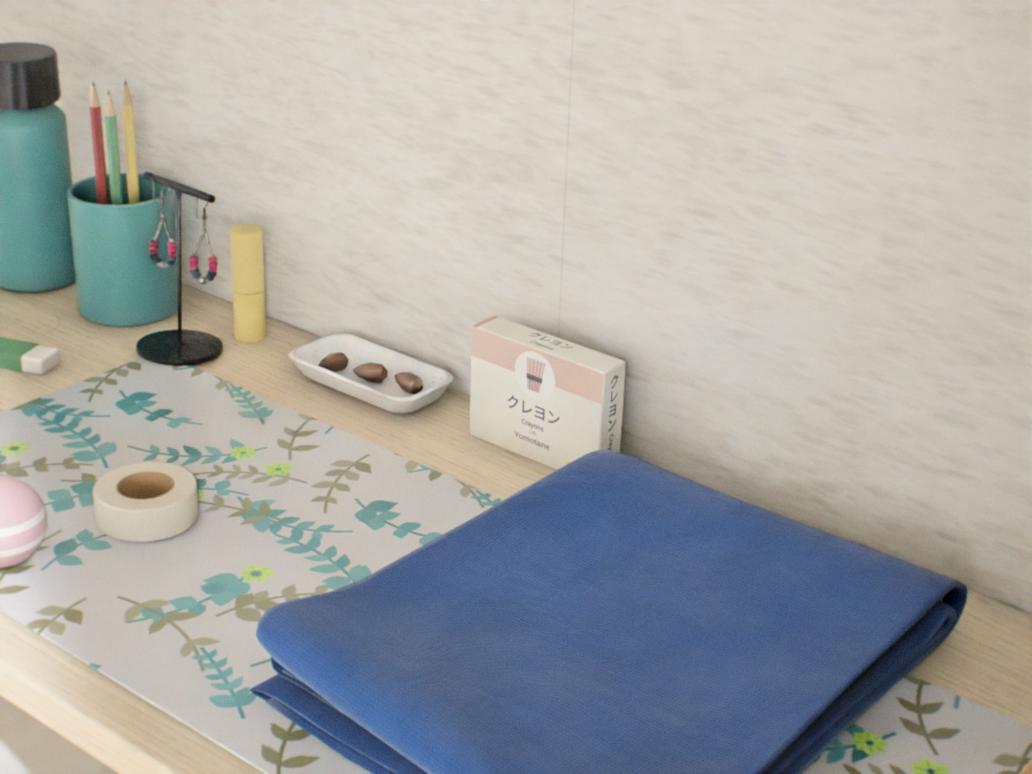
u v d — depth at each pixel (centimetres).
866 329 86.3
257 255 110.5
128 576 85.2
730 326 91.8
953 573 87.8
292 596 84.0
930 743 74.8
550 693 72.9
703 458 96.2
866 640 76.4
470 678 72.9
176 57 114.7
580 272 97.6
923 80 79.7
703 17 86.4
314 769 71.7
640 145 91.7
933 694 78.2
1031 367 81.0
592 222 95.7
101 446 98.0
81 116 123.9
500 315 102.9
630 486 89.2
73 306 117.6
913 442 86.7
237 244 109.9
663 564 83.7
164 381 106.4
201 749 73.1
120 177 112.0
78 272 114.1
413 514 92.0
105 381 106.1
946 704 77.5
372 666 71.9
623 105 91.6
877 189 83.2
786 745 69.5
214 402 103.9
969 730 75.8
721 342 92.6
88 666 78.5
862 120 82.5
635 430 98.8
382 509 92.4
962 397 84.0
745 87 86.2
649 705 72.9
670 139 90.3
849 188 84.2
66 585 84.3
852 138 83.2
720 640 77.8
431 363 108.3
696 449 96.3
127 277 112.9
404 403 101.9
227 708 75.4
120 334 113.5
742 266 90.0
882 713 76.7
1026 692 79.1
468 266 103.3
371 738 72.5
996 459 83.9
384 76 102.5
